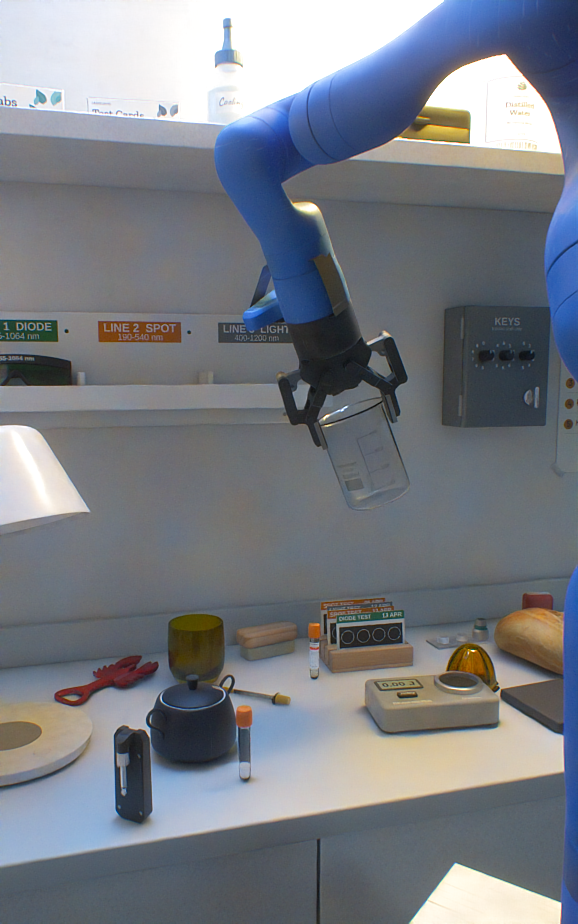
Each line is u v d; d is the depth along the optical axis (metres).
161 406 1.070
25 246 1.078
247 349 1.176
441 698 0.935
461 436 1.305
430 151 0.991
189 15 1.096
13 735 0.886
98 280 1.111
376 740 0.905
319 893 0.795
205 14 1.102
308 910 0.793
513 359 1.226
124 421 1.140
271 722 0.954
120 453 1.153
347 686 1.063
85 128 0.875
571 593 0.411
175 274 1.139
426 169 1.012
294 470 1.231
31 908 0.712
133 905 0.739
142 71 1.089
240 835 0.738
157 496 1.177
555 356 1.334
